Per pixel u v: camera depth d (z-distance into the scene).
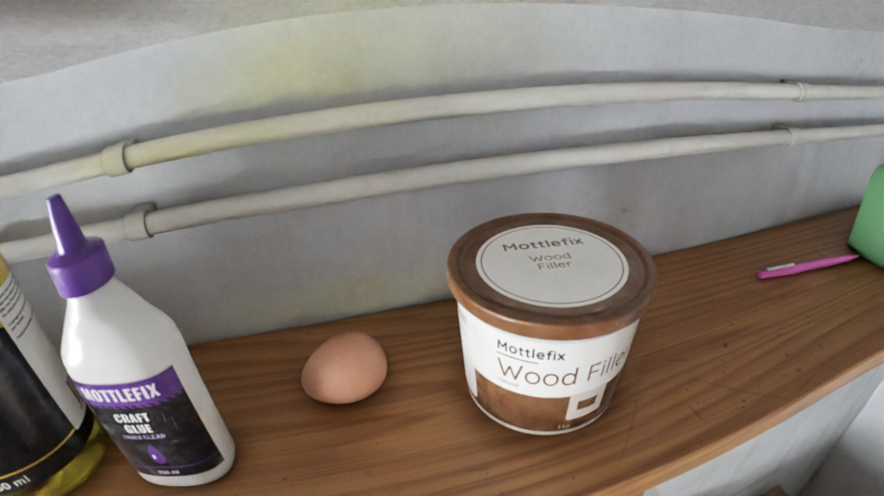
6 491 0.189
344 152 0.305
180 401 0.201
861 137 0.402
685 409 0.263
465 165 0.302
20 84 0.222
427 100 0.275
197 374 0.219
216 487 0.229
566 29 0.303
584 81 0.325
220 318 0.339
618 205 0.385
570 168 0.356
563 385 0.231
